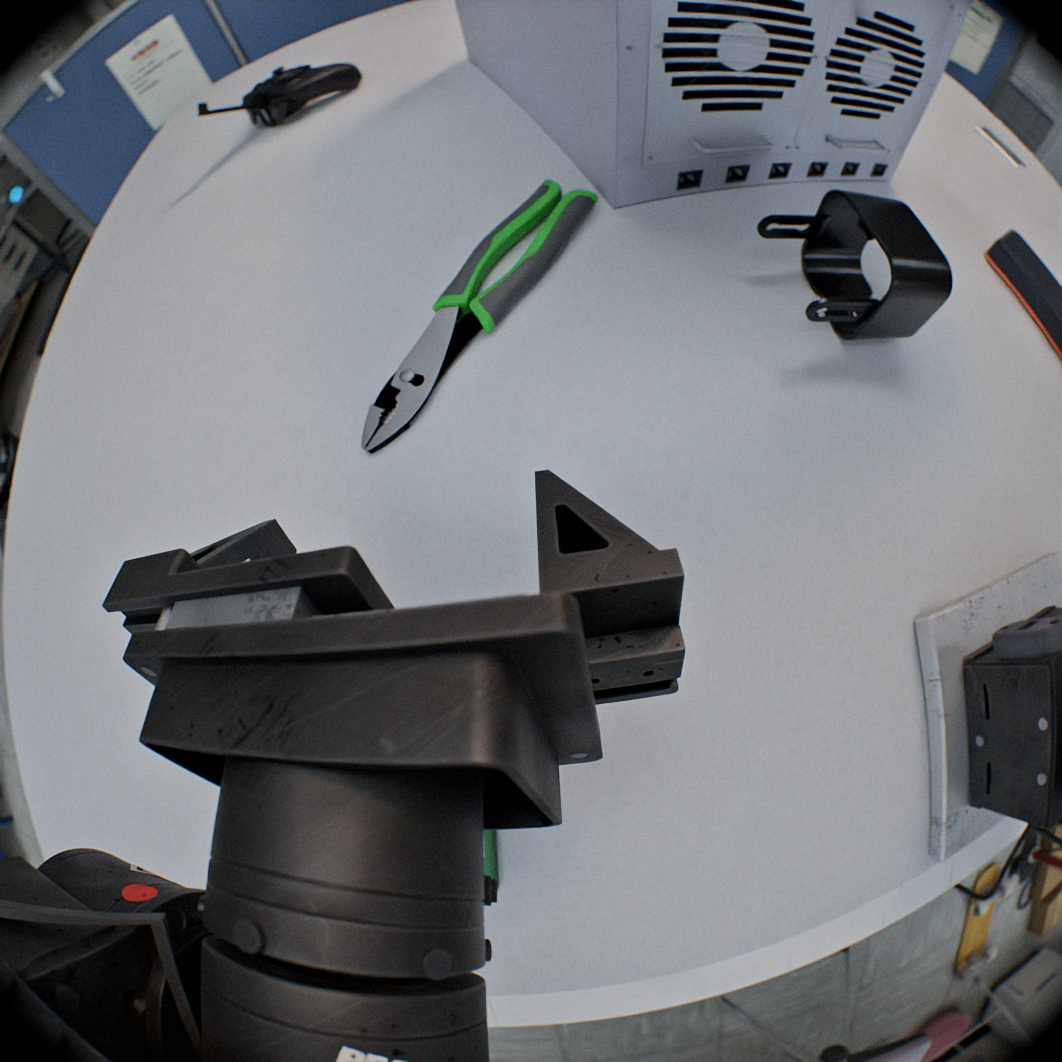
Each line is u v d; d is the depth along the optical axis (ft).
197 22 1.213
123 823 0.677
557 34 0.572
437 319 0.800
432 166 0.953
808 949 0.537
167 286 0.988
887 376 0.734
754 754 0.631
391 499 0.765
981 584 0.634
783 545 0.692
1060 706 0.340
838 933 0.536
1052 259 0.772
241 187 1.059
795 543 0.691
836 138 0.702
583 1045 2.546
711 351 0.771
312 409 0.819
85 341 1.013
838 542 0.684
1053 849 2.011
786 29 0.436
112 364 0.952
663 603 0.360
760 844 0.596
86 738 0.728
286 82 0.973
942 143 0.914
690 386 0.760
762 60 0.497
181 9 1.012
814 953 0.532
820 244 0.735
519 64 0.811
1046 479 0.650
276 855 0.182
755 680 0.655
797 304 0.780
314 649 0.242
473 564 0.730
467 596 0.721
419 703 0.225
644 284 0.812
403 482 0.769
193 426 0.850
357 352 0.836
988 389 0.707
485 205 0.896
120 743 0.718
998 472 0.670
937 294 0.549
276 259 0.934
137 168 1.354
